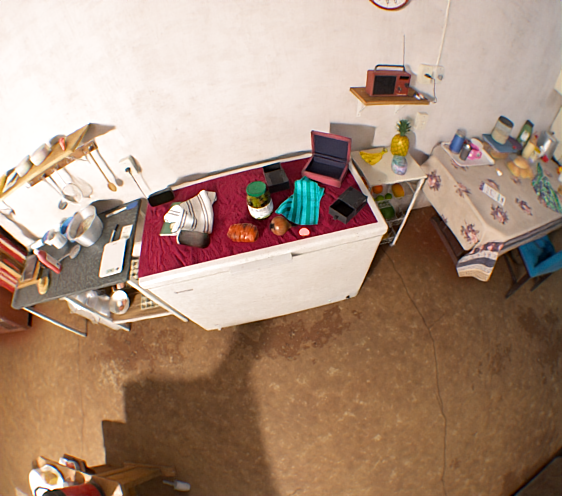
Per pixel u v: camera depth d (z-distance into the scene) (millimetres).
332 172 1219
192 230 1055
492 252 1188
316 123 1283
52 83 618
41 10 308
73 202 1233
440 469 1066
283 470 1221
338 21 790
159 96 928
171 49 756
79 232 1207
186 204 1161
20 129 686
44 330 1798
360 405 1424
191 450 1301
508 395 1233
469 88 1129
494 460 978
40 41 422
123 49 669
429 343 1583
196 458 1269
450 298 1738
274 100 1114
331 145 1159
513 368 1335
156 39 693
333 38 865
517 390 1230
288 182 1155
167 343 1738
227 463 1255
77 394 1470
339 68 1009
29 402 1339
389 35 856
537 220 1119
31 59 459
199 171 1383
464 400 1309
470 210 1228
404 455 1184
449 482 988
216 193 1224
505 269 1794
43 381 1494
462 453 1092
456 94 1174
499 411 1187
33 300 1052
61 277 1127
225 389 1547
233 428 1396
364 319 1740
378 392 1456
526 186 1288
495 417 1172
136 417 1414
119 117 935
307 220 1084
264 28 783
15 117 619
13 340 1711
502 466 923
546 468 694
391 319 1716
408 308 1744
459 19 726
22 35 337
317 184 1191
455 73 1039
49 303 1973
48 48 474
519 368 1320
